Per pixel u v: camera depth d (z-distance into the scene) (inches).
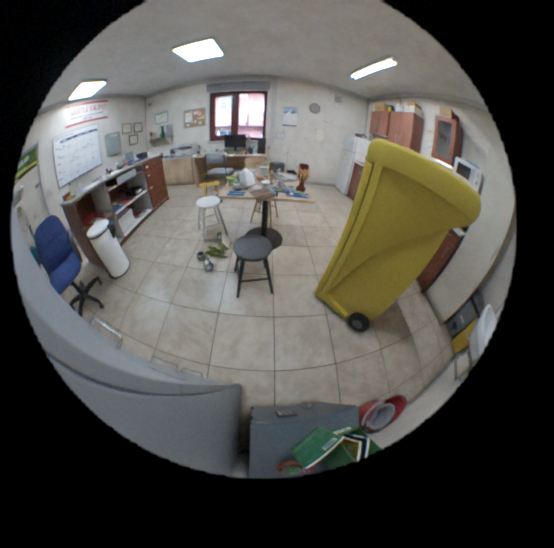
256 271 60.28
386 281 28.86
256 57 62.10
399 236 24.16
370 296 33.40
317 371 28.79
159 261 59.27
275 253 69.36
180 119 118.79
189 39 30.20
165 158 126.19
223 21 21.56
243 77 98.19
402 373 19.21
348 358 30.63
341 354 32.22
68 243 26.02
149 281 49.70
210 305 46.19
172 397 2.81
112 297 38.40
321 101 109.70
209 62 63.35
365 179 27.17
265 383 26.55
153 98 100.05
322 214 102.09
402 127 61.20
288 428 8.26
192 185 138.81
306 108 115.19
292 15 17.93
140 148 120.02
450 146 28.45
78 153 45.07
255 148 139.02
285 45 44.79
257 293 51.85
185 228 81.10
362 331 35.52
